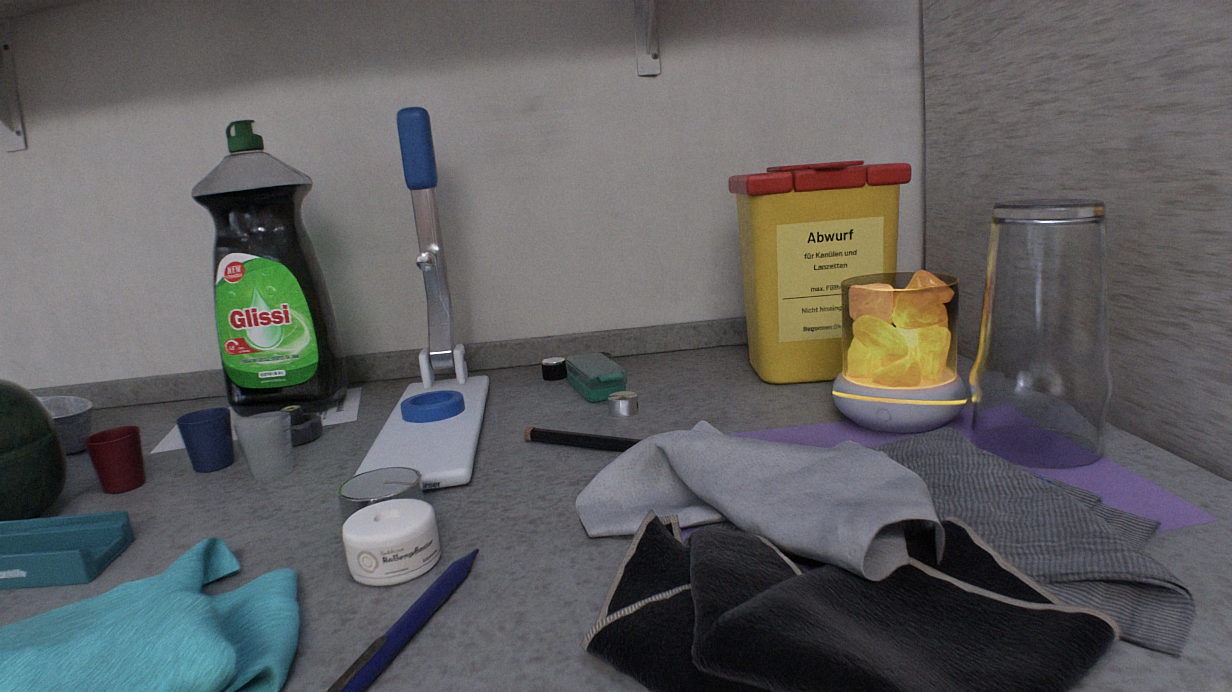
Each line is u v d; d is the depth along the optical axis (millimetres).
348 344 804
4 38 694
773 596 267
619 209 790
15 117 714
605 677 284
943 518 352
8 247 750
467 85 750
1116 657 260
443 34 736
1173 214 447
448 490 480
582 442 530
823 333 629
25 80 711
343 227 774
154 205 754
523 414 628
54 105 720
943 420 496
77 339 780
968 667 252
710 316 825
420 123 657
